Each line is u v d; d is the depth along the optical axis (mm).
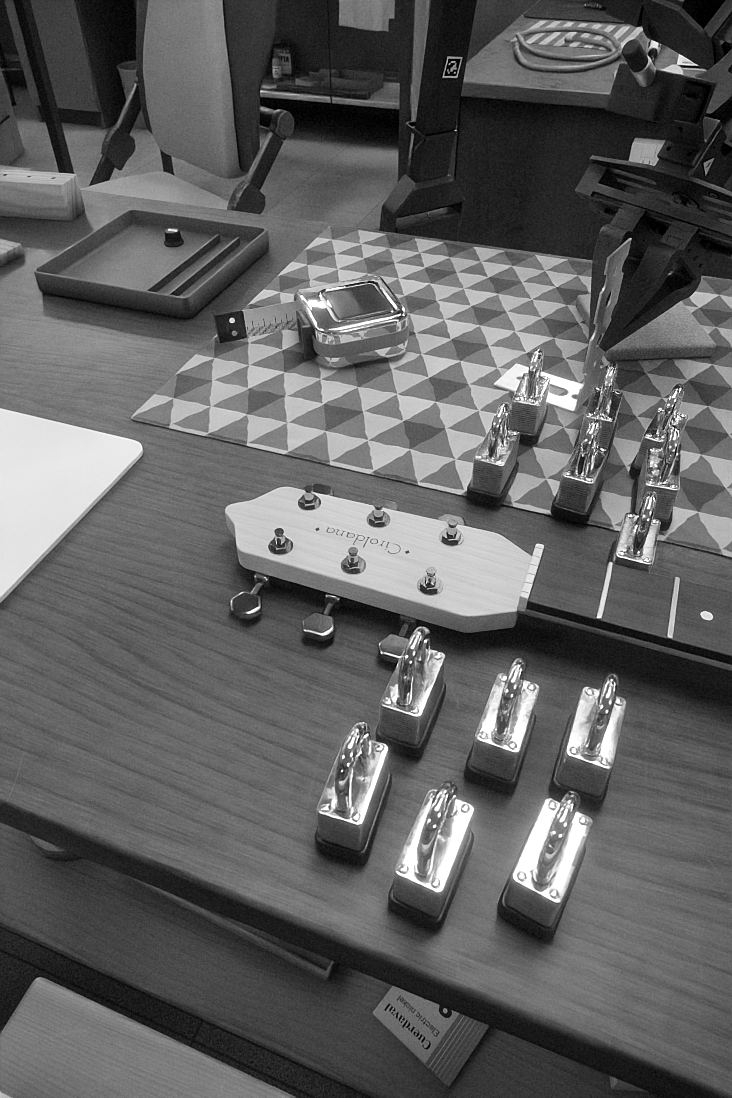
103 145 1792
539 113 1660
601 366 632
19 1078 282
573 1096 823
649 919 319
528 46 1827
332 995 896
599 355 570
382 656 409
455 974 305
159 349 663
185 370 635
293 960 908
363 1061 848
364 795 324
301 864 338
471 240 1895
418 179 872
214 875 335
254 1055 1015
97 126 4040
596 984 302
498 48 1871
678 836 345
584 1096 823
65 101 3958
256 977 911
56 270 757
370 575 426
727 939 313
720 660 375
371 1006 887
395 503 497
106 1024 294
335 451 553
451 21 754
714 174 513
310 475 535
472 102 1694
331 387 614
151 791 364
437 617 414
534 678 408
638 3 558
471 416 582
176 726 389
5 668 417
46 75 2712
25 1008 298
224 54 1470
